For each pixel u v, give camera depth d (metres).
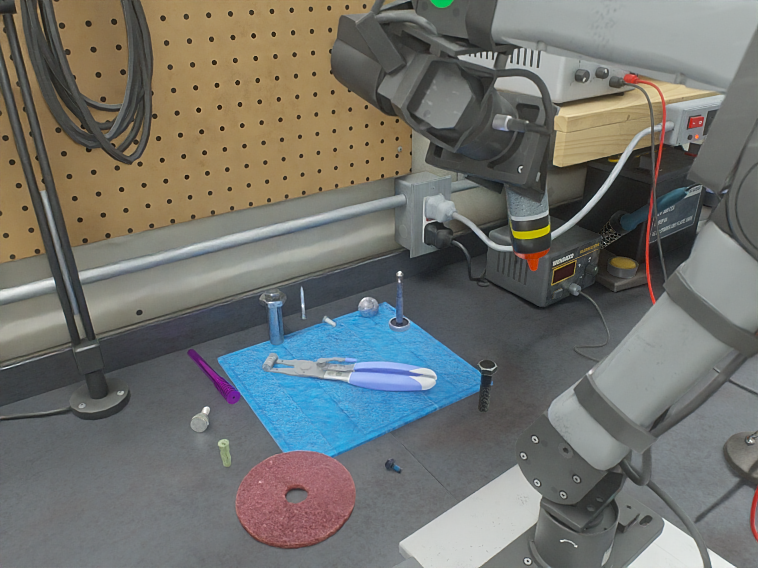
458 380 0.753
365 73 0.461
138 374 0.774
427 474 0.621
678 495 0.591
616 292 0.956
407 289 0.969
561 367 0.782
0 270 0.675
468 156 0.510
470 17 0.376
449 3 0.395
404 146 0.887
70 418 0.698
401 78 0.442
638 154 1.004
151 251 0.765
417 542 0.532
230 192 0.766
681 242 1.099
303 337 0.841
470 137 0.465
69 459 0.640
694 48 0.291
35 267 0.695
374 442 0.663
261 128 0.756
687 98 0.809
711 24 0.281
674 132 0.782
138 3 0.586
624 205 1.013
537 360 0.796
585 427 0.417
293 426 0.680
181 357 0.807
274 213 0.841
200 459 0.641
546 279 0.878
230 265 0.835
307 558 0.533
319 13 0.738
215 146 0.732
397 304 0.842
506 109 0.485
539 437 0.455
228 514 0.576
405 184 0.908
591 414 0.409
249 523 0.559
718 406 0.709
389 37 0.432
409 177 0.928
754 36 0.255
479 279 0.975
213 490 0.603
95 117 0.646
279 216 0.847
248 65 0.716
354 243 0.938
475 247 1.063
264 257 0.860
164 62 0.663
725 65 0.281
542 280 0.882
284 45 0.730
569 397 0.425
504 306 0.920
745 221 0.285
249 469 0.628
